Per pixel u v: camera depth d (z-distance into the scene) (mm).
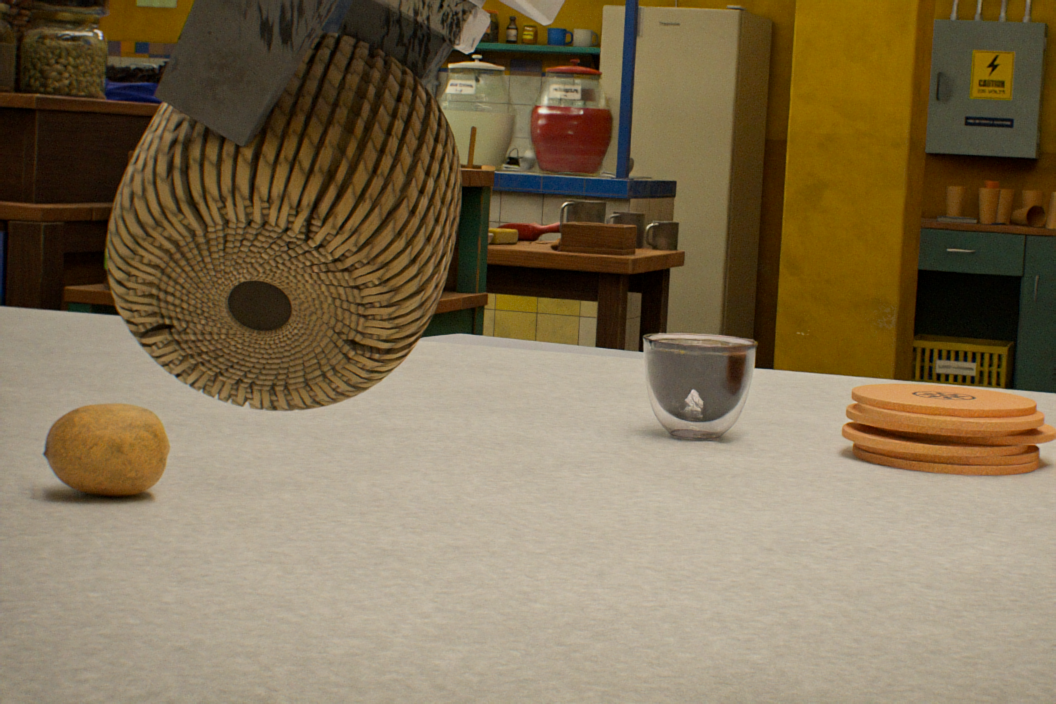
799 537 812
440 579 697
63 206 2961
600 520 824
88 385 1159
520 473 931
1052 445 1131
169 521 774
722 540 796
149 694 538
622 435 1074
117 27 9157
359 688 554
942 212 8165
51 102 3007
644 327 4232
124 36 9149
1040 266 7596
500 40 8654
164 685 547
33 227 2908
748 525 832
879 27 6196
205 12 406
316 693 547
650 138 7854
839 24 6230
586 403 1201
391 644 604
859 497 917
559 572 719
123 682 548
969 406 1013
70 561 695
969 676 605
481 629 629
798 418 1186
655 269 4052
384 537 765
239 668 568
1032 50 7896
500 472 931
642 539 789
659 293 4220
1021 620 685
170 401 1110
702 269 7821
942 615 685
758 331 8399
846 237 6255
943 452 1000
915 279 6553
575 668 588
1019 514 896
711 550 775
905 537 825
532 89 8611
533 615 651
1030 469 1025
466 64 6585
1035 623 681
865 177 6230
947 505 909
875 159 6219
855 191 6240
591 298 3941
